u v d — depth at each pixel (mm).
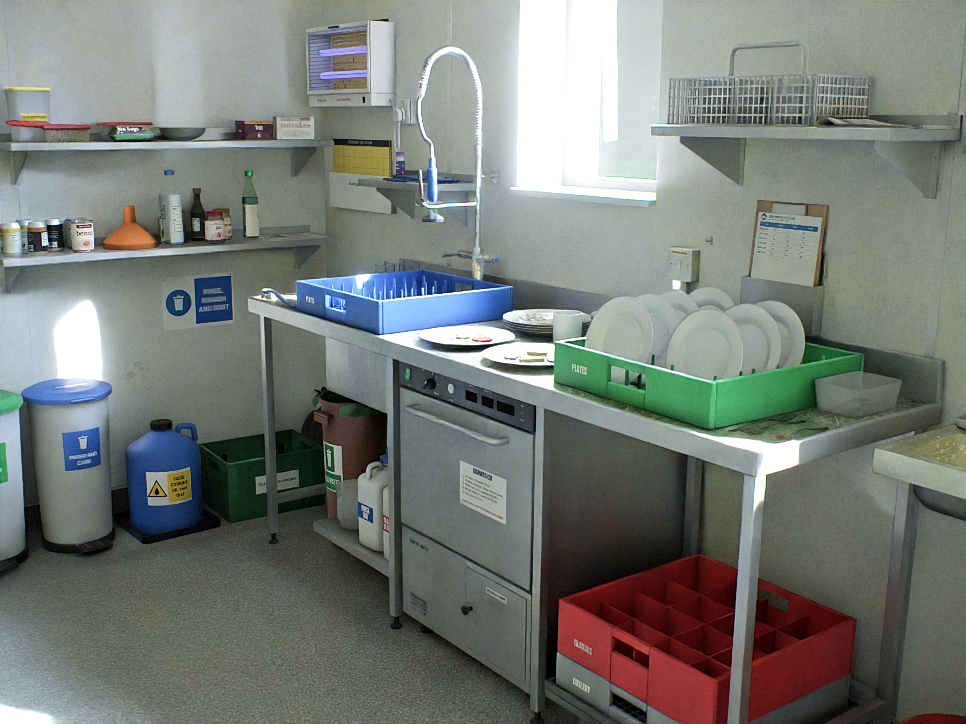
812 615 2615
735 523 2922
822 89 2383
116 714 2779
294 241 4195
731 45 2733
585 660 2574
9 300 3837
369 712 2803
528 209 3462
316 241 4252
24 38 3710
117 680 2949
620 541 2876
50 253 3738
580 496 2755
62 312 3957
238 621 3308
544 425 2568
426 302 3191
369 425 3755
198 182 4179
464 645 2990
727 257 2831
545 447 2583
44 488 3780
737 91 2447
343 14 4224
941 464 2027
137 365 4164
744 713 2183
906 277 2421
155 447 3935
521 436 2656
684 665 2307
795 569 2776
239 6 4150
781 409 2289
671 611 2671
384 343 3039
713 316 2315
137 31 3936
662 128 2598
